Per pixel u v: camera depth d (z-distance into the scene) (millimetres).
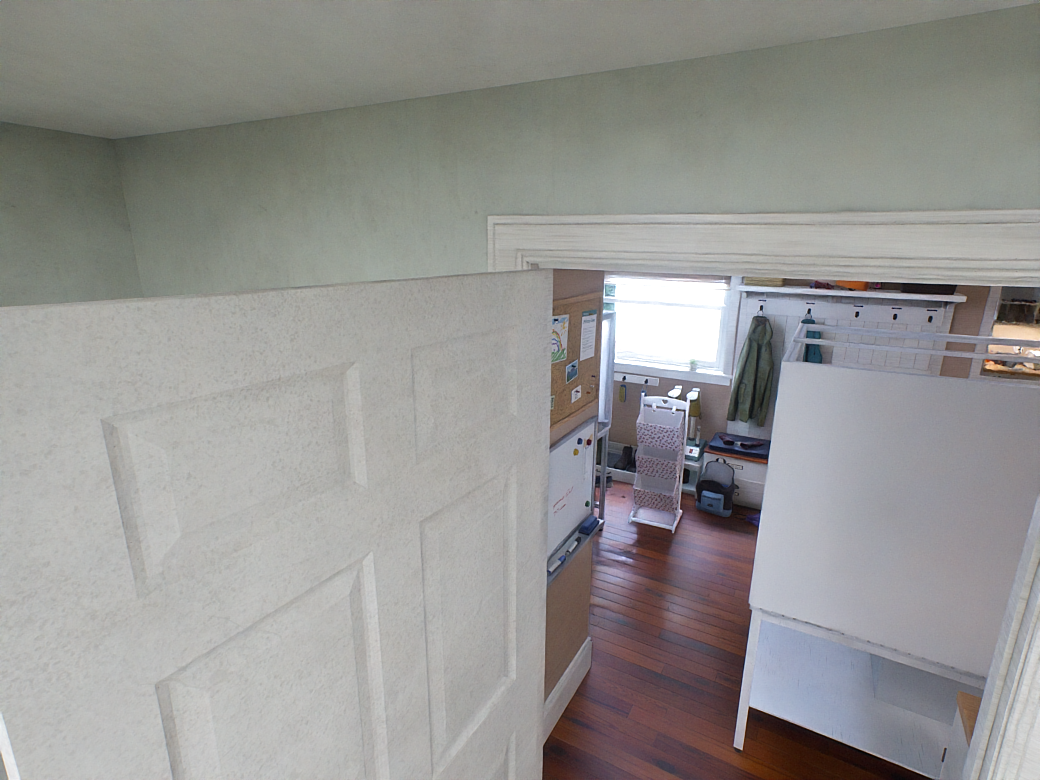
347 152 1500
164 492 627
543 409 1451
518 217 1270
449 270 1426
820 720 2208
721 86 1025
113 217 2055
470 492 1163
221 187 1792
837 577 1940
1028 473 1614
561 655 2424
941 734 2164
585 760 2271
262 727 791
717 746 2343
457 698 1236
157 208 1991
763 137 1011
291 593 795
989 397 1614
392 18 869
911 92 896
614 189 1168
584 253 1220
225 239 1845
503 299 1151
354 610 917
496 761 1463
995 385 1601
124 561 598
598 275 2181
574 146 1188
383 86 1256
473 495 1181
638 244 1155
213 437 664
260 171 1685
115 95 1392
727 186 1060
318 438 798
